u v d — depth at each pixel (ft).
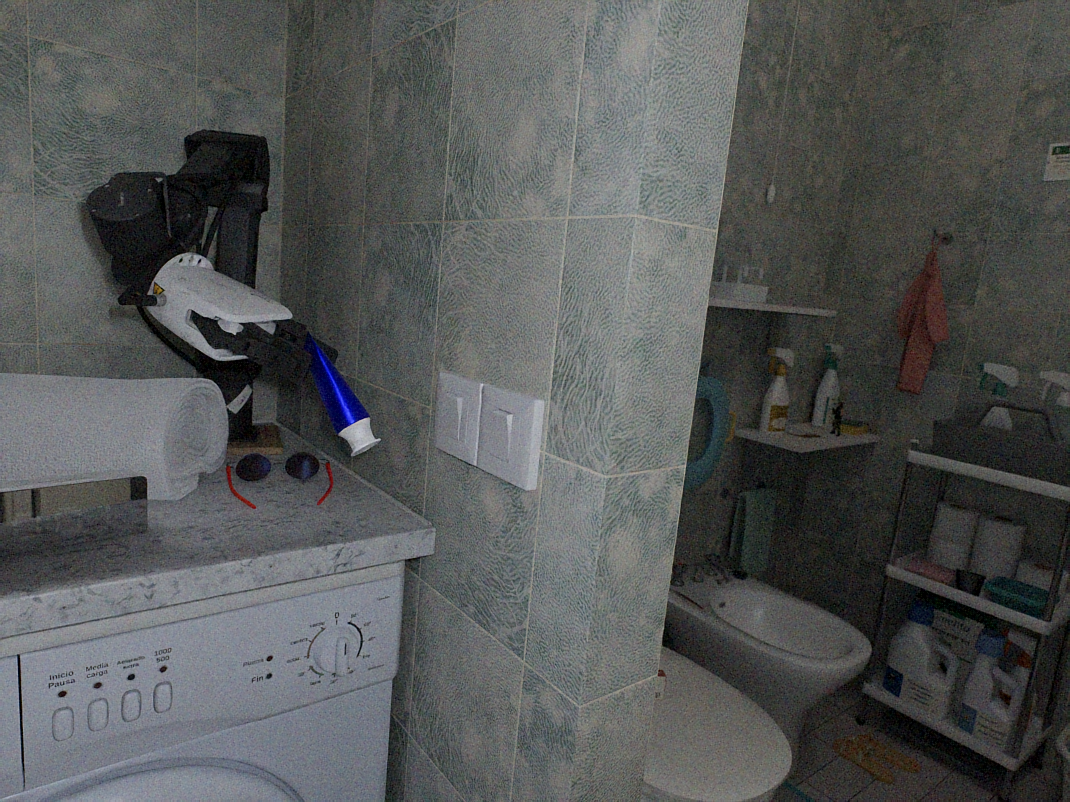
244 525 2.350
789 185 6.539
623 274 1.721
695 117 1.743
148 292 2.101
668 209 1.747
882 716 6.481
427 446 2.544
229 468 2.689
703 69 1.728
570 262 1.878
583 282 1.839
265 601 2.255
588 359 1.834
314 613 2.371
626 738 2.075
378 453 2.878
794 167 6.532
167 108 3.321
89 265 3.250
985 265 6.367
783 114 6.273
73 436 2.380
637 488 1.883
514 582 2.136
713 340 6.279
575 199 1.853
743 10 1.777
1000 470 5.637
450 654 2.463
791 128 6.387
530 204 2.009
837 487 7.569
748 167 6.111
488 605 2.256
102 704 1.991
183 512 2.416
